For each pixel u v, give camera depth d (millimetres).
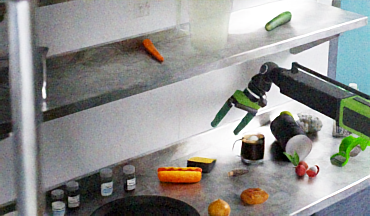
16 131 836
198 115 3444
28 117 831
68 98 2667
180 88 3337
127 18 3079
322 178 3297
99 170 3133
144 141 3272
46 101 2638
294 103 3821
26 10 801
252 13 3498
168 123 3338
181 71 2930
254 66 3610
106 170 3080
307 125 3612
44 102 2630
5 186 2880
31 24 808
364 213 3416
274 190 3192
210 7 3353
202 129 3478
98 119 3092
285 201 3121
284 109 3782
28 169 846
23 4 799
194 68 2969
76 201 2981
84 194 3094
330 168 3377
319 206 3146
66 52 2916
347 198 3308
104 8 2997
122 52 3064
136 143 3246
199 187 3184
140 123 3237
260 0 3543
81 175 3091
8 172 2875
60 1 2525
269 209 3063
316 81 3077
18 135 836
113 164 3181
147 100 3235
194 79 3382
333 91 2999
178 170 3201
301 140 3404
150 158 3286
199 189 3170
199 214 2959
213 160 3343
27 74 819
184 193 3137
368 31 4862
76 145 3049
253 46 3193
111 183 3081
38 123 840
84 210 2993
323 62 3933
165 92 3290
